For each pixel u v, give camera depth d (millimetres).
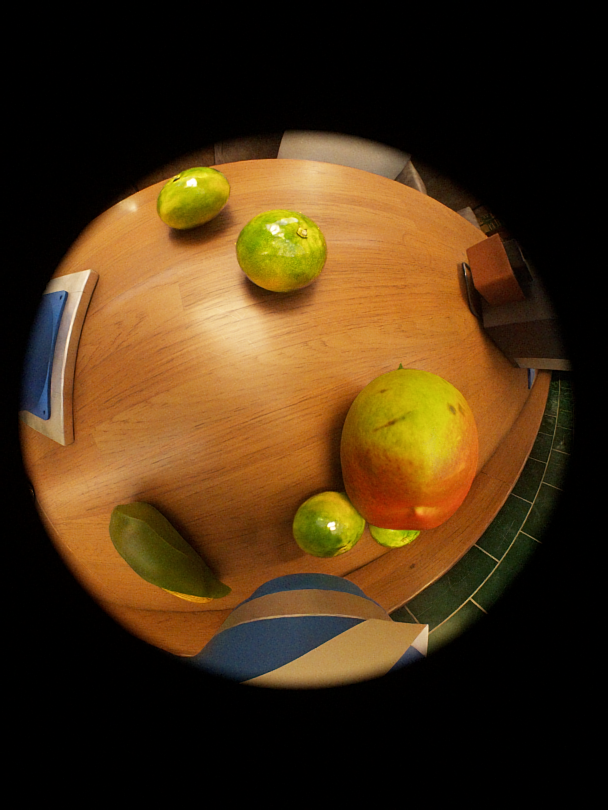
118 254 87
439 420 58
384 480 71
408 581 159
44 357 60
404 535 141
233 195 103
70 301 69
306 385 152
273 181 107
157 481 133
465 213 460
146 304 109
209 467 143
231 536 157
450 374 195
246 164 92
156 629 106
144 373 119
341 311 150
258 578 174
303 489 166
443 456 54
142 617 120
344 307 150
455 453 55
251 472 152
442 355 187
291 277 99
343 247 140
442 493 58
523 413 317
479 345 212
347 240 139
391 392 74
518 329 139
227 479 148
